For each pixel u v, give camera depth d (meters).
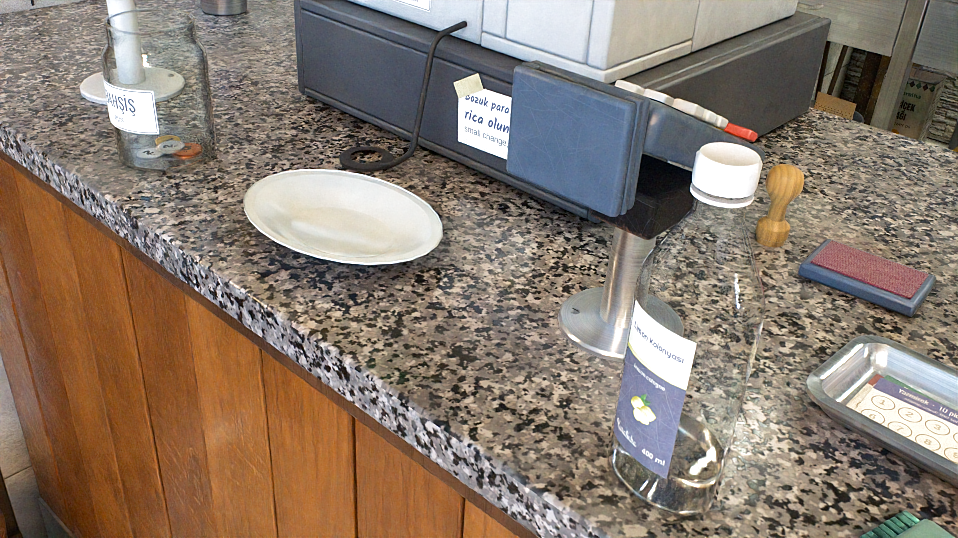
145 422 1.034
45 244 1.053
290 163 0.842
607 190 0.483
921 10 1.960
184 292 0.812
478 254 0.715
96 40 1.117
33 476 1.519
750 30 0.897
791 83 0.949
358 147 0.873
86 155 0.833
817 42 0.958
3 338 1.335
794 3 0.947
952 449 0.533
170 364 0.923
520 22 0.767
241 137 0.887
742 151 0.412
